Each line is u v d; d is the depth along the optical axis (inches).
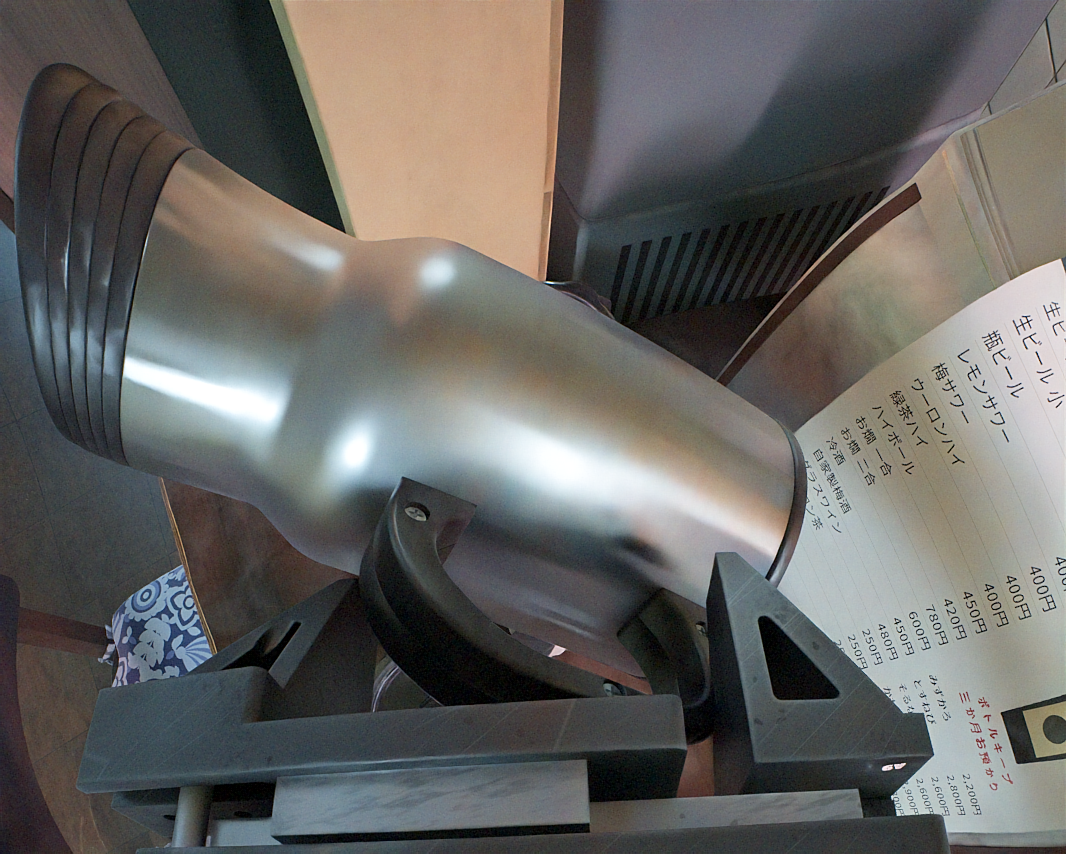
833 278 11.72
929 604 13.97
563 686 4.35
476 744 3.08
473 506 4.73
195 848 2.98
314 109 9.37
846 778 4.32
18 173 3.06
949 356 10.67
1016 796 13.72
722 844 2.84
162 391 3.80
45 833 23.05
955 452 11.53
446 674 4.37
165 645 29.66
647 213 16.24
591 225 16.10
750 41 12.29
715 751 5.37
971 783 14.98
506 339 4.20
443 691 4.49
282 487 4.63
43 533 52.26
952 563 12.87
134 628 29.40
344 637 4.59
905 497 13.13
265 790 3.51
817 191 17.29
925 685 15.20
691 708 4.98
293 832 3.08
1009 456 10.70
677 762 3.19
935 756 15.84
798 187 16.86
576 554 5.24
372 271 3.89
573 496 4.87
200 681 3.34
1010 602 12.01
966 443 11.25
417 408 4.16
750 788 4.45
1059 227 9.71
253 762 3.13
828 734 4.06
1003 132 9.54
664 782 3.43
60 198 3.13
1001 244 9.63
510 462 4.58
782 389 14.89
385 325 3.86
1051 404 9.89
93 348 3.49
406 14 8.59
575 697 4.43
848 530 15.25
